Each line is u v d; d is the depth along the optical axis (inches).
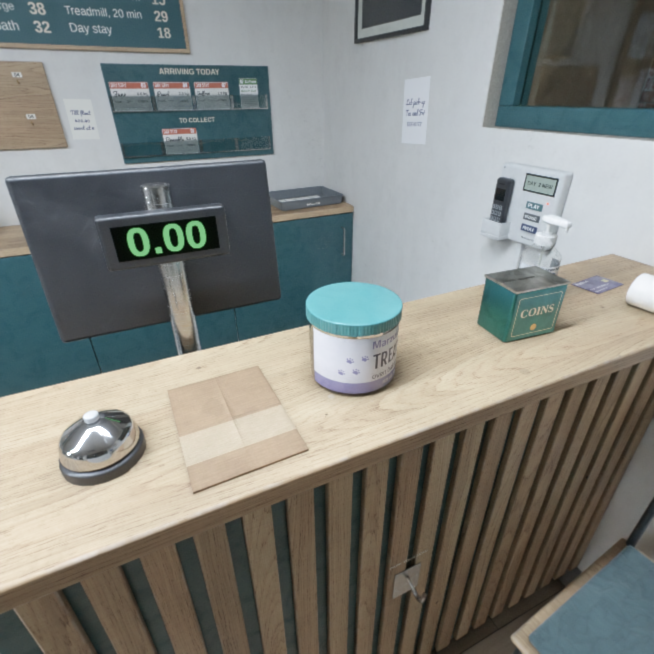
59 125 67.68
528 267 26.76
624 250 37.87
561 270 35.36
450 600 38.24
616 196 37.51
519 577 43.59
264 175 25.30
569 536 44.22
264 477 16.87
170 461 17.67
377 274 79.08
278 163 85.64
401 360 23.99
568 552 46.54
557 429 31.93
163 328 76.44
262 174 25.23
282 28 75.25
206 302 26.35
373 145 70.88
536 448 31.66
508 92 47.38
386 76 63.67
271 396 21.11
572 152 40.24
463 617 41.69
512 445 29.89
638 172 35.56
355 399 21.02
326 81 80.95
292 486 17.03
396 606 33.84
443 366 23.43
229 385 21.94
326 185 90.92
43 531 15.00
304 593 26.94
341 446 18.28
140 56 68.61
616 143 36.62
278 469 17.22
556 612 33.66
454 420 19.86
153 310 25.17
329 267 85.61
